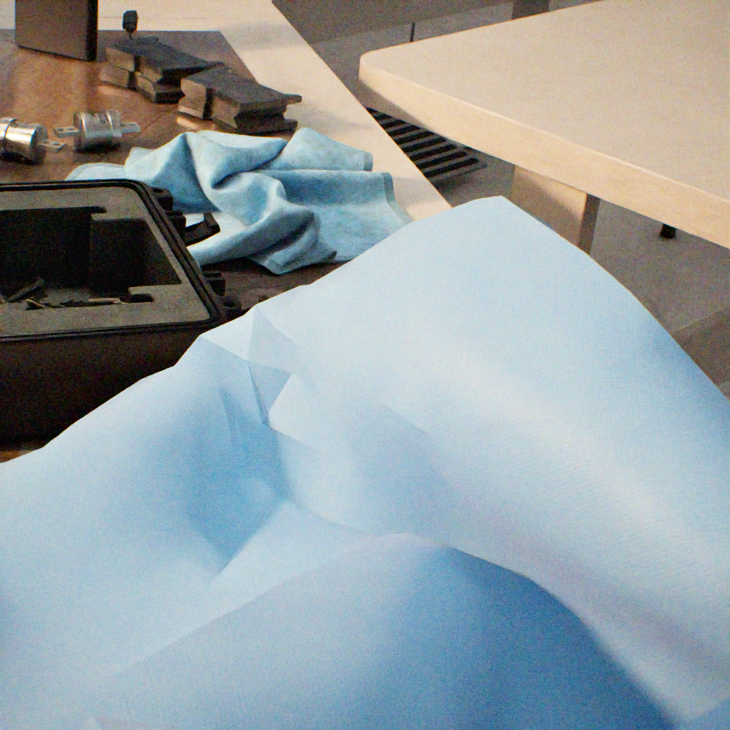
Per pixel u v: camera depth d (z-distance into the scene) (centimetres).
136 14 147.4
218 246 106.1
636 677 54.4
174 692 42.4
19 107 131.1
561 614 57.0
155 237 94.9
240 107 127.9
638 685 54.3
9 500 58.6
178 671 43.8
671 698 53.0
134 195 100.3
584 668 55.5
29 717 47.2
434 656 48.7
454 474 55.8
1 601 55.2
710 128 144.7
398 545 55.9
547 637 56.4
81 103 133.5
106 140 123.5
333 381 59.6
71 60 143.4
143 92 135.7
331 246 111.7
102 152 124.0
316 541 59.3
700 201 130.5
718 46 169.8
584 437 50.9
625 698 54.3
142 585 56.8
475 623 53.6
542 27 169.5
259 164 116.8
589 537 50.5
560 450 51.3
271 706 42.9
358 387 58.1
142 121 131.1
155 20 157.5
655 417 50.3
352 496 61.6
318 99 140.9
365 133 134.3
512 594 57.4
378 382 57.3
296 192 118.1
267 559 58.0
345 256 110.4
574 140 138.0
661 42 168.9
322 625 48.1
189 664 44.3
